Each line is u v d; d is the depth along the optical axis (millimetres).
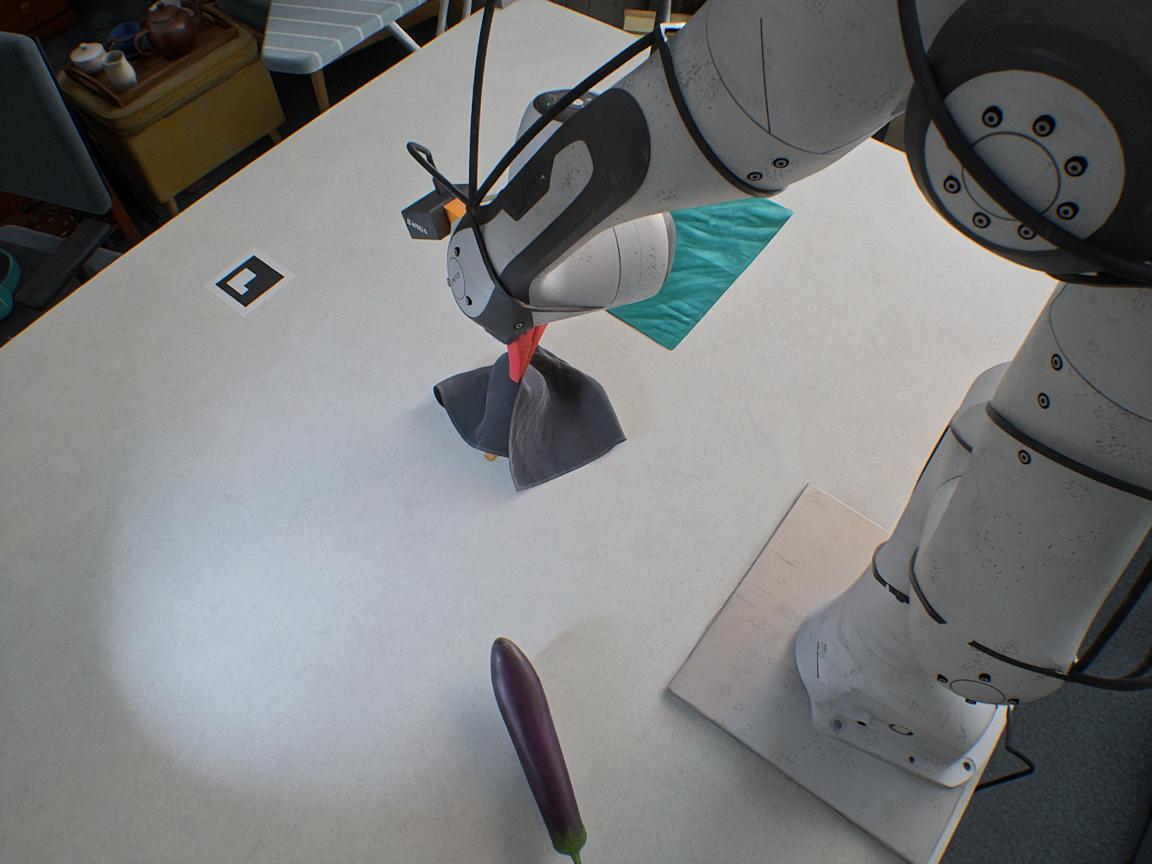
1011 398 408
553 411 971
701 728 777
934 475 562
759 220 1153
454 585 858
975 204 264
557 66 1361
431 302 1072
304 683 801
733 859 713
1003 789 1512
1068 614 425
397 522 898
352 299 1076
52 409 983
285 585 858
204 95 2170
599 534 890
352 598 850
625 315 1056
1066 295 352
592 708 788
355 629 832
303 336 1042
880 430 961
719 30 364
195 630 830
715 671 797
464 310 594
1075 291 343
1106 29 214
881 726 744
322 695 795
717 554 876
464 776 754
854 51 321
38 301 1377
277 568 869
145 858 709
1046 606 424
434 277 1096
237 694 795
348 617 839
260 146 2564
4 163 1541
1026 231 257
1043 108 228
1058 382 364
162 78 2075
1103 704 1595
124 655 815
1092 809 1483
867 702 713
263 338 1041
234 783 748
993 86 237
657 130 408
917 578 495
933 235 1140
